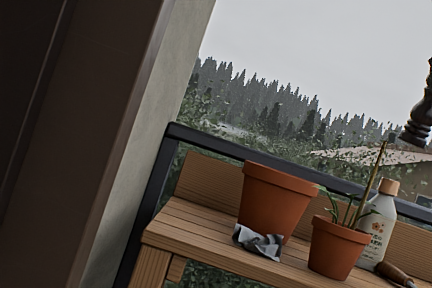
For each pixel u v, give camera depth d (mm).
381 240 1009
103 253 854
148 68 358
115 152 341
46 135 331
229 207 1138
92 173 331
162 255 707
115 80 331
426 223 1166
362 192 1159
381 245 1010
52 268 331
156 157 1164
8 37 310
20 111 310
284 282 705
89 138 331
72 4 322
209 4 1185
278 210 932
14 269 331
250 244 792
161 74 824
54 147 331
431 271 1143
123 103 331
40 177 331
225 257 705
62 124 331
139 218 1163
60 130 331
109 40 331
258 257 774
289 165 1157
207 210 1092
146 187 1165
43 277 331
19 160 322
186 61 1112
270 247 814
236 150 1156
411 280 916
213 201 1138
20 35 310
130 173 852
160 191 1163
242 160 1160
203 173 1137
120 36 331
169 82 952
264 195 933
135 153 833
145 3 331
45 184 331
